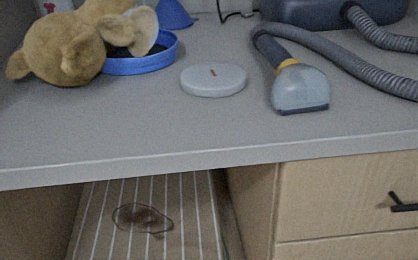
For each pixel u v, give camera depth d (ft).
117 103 1.794
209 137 1.519
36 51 1.707
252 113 1.677
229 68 1.971
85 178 1.444
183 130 1.571
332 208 1.768
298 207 1.734
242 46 2.419
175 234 2.718
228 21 2.900
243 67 2.127
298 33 2.370
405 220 1.889
